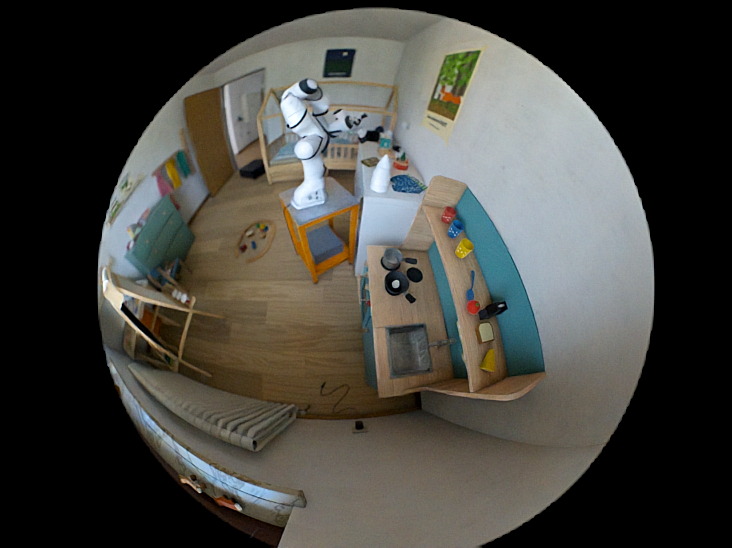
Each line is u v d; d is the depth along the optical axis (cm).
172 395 23.2
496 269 45.7
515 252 39.6
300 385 98.3
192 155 87.7
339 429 69.5
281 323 115.3
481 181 48.9
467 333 41.4
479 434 41.0
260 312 115.3
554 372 22.6
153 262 61.6
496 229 44.4
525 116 17.8
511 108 20.5
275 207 168.7
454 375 64.7
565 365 19.8
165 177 55.7
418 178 94.7
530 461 12.5
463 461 27.6
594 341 12.8
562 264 23.8
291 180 198.7
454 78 34.0
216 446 21.1
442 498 14.2
